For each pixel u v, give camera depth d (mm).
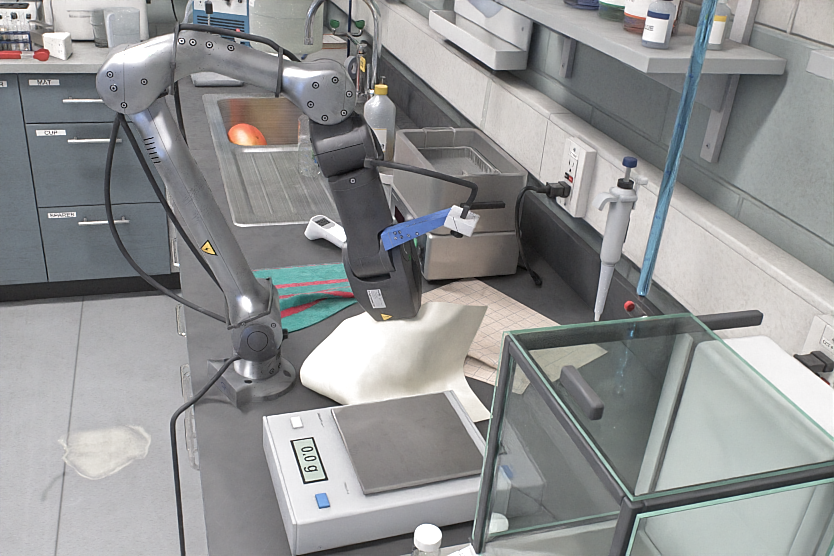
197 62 899
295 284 1389
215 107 2263
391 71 2462
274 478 927
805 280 908
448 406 1007
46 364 2639
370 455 913
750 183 1029
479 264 1435
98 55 2691
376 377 1076
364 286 1056
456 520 907
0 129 2617
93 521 2057
